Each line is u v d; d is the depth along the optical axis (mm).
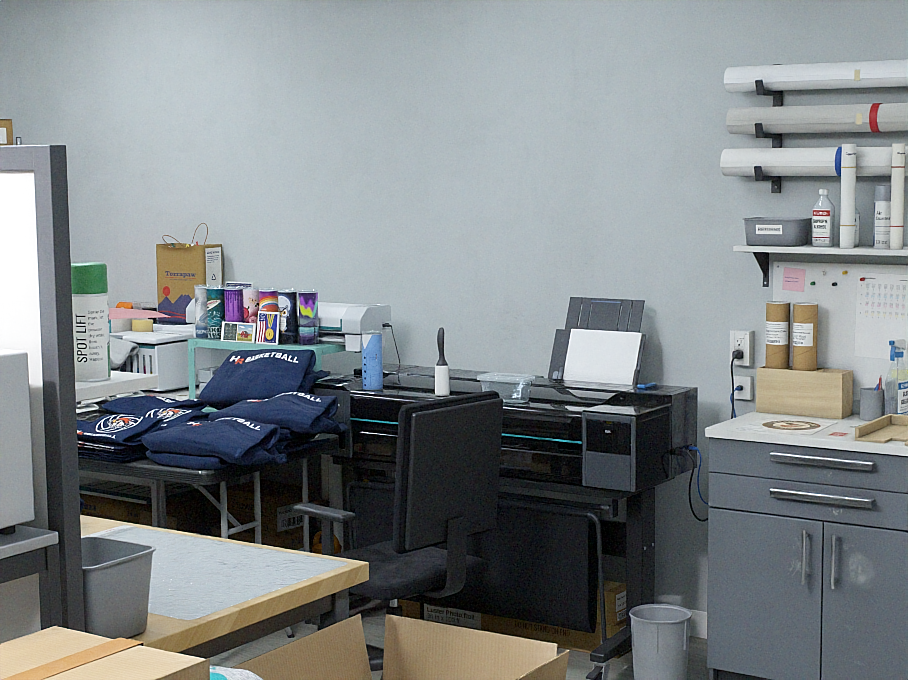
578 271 5828
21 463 2532
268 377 5610
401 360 6316
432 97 6104
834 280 5280
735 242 5474
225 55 6657
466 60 6002
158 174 6939
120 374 2795
